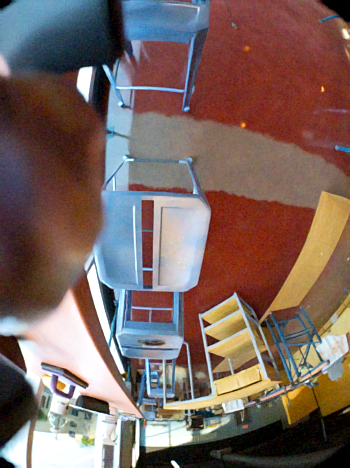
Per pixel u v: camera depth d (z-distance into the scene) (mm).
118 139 981
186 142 1004
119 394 315
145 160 826
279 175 1093
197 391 4123
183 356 2361
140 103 875
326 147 943
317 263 1522
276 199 1183
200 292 1609
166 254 475
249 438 3606
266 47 593
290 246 1398
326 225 1293
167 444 3897
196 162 1065
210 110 901
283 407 4929
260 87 789
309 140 939
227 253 1402
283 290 1687
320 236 1350
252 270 1507
